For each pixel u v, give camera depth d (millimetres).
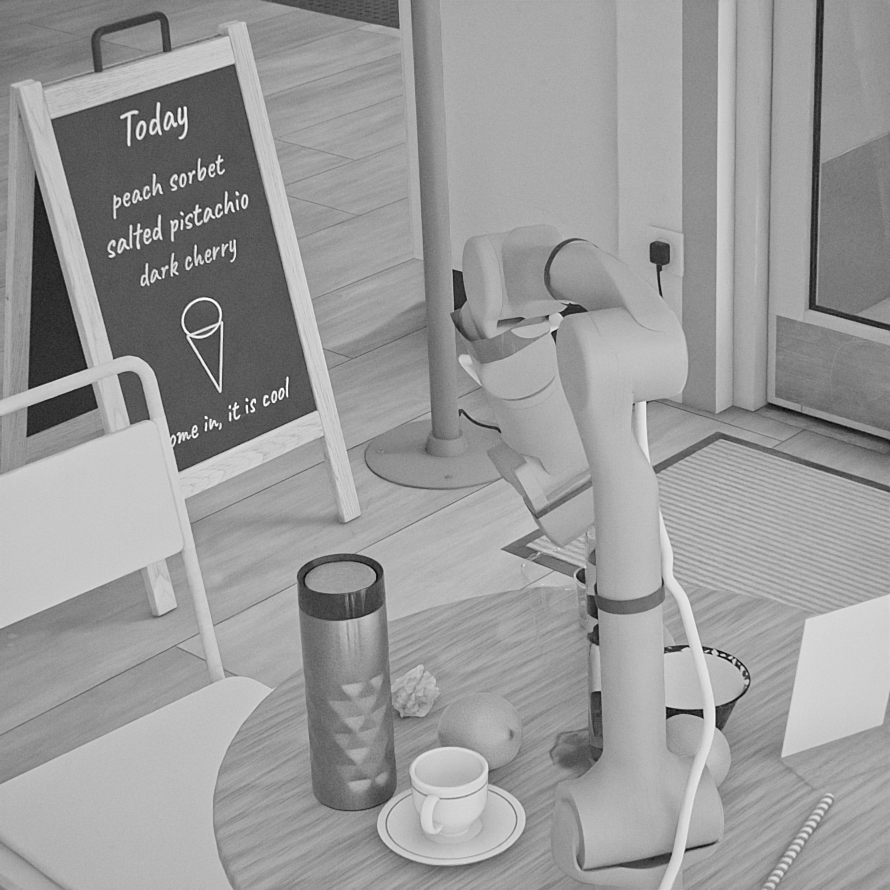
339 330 4847
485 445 4278
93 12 7336
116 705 3521
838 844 1832
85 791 2457
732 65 4138
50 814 2421
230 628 3720
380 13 7167
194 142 3772
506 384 1806
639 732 1649
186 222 3768
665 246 4300
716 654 1998
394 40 6891
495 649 2129
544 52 4453
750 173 4202
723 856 1823
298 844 1863
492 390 1810
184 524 2618
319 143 6014
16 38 7087
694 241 4280
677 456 4223
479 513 4052
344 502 4026
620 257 4421
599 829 1657
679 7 4123
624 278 1576
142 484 2580
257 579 3867
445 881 1809
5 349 3806
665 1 4140
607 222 4488
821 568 3807
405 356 4705
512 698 2050
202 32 7064
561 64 4434
